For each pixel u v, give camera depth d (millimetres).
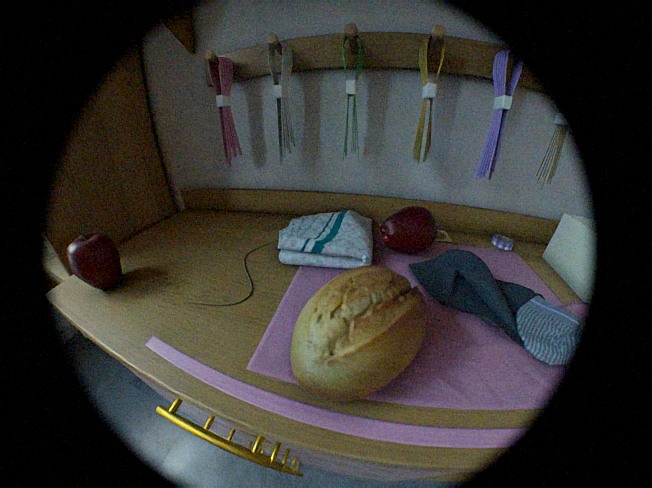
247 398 146
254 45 315
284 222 448
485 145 285
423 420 128
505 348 171
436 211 395
